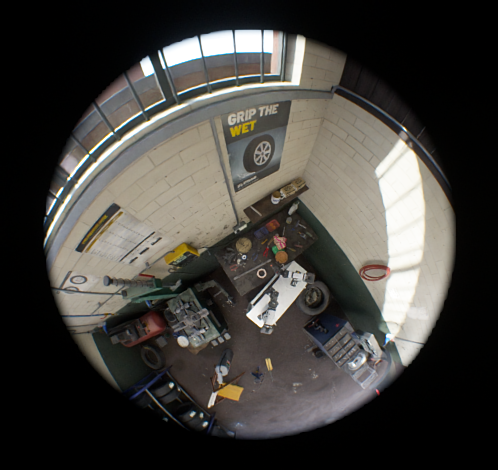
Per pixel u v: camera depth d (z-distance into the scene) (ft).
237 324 7.131
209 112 1.225
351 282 5.063
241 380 5.724
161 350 6.315
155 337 6.640
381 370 4.527
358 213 3.232
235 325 7.111
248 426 3.786
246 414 4.425
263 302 4.905
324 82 1.401
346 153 2.525
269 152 2.637
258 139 2.169
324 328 5.215
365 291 4.344
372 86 0.955
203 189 2.489
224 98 1.219
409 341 2.081
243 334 6.908
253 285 5.144
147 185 1.629
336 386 4.870
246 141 2.076
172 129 1.152
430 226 1.301
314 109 2.026
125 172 1.228
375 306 3.980
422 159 0.958
